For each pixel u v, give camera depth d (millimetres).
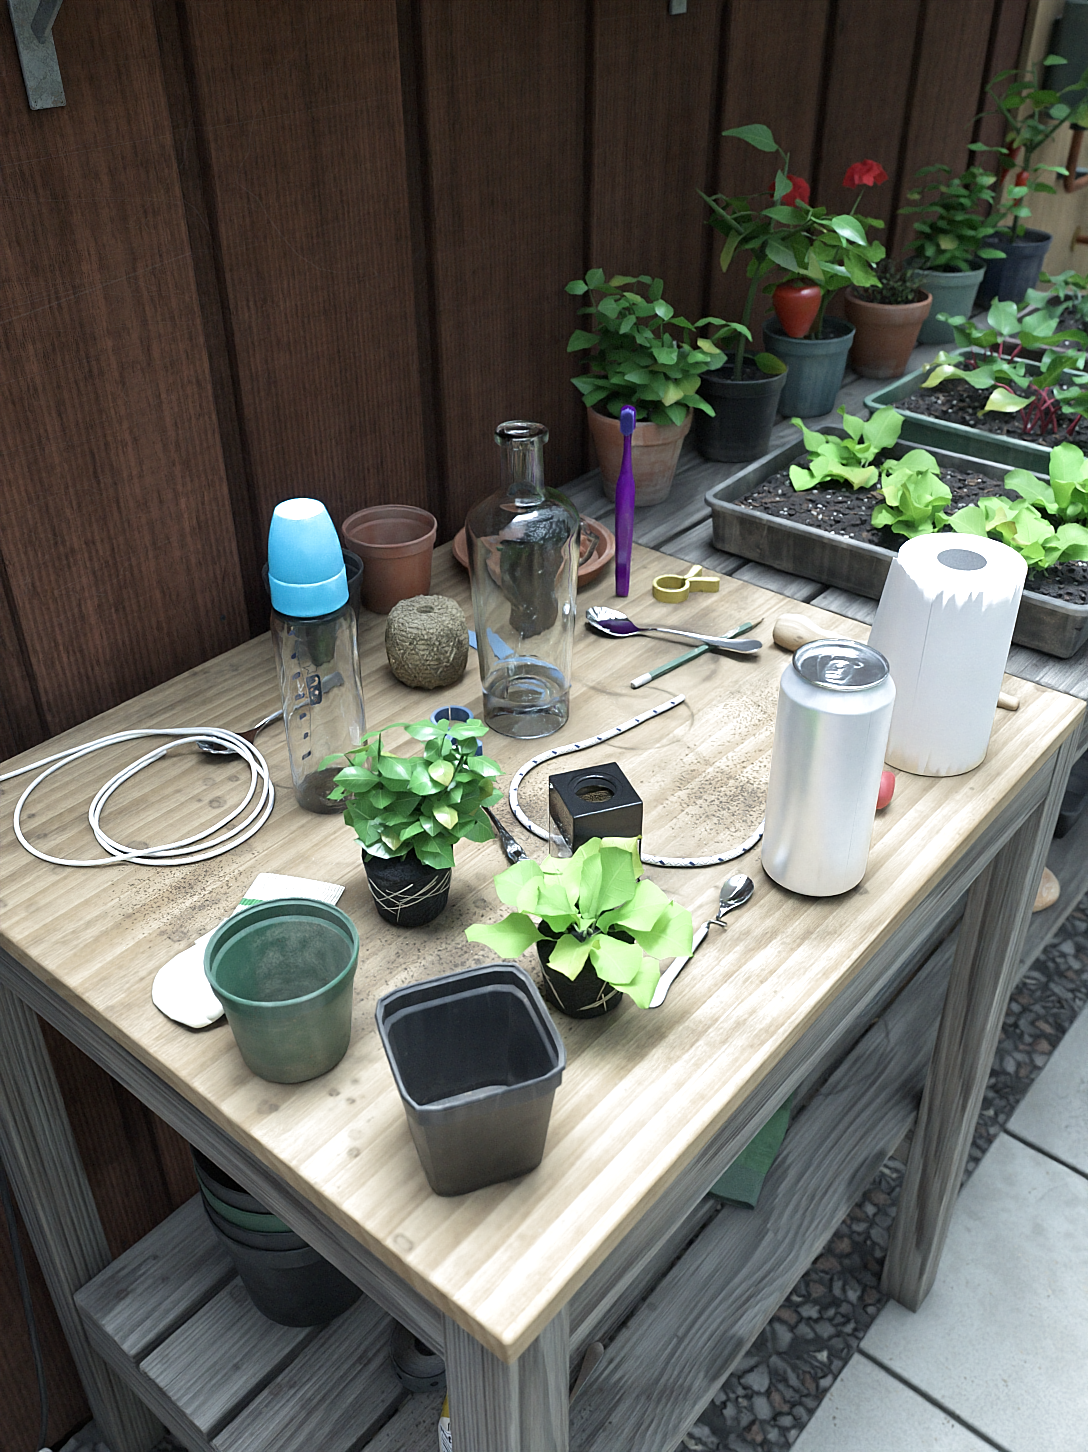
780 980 759
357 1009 742
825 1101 1310
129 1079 791
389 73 1032
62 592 971
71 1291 1144
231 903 817
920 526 1124
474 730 738
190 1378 1080
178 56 902
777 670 1045
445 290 1163
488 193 1162
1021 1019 1798
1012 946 1141
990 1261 1493
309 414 1093
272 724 984
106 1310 1130
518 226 1207
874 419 1293
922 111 1725
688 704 1004
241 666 1054
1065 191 2013
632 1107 684
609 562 1204
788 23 1423
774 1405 1359
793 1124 1287
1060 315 1659
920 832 872
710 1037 723
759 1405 1362
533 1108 613
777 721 772
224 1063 710
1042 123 1992
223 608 1097
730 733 971
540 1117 621
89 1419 1390
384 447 1175
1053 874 1597
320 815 891
